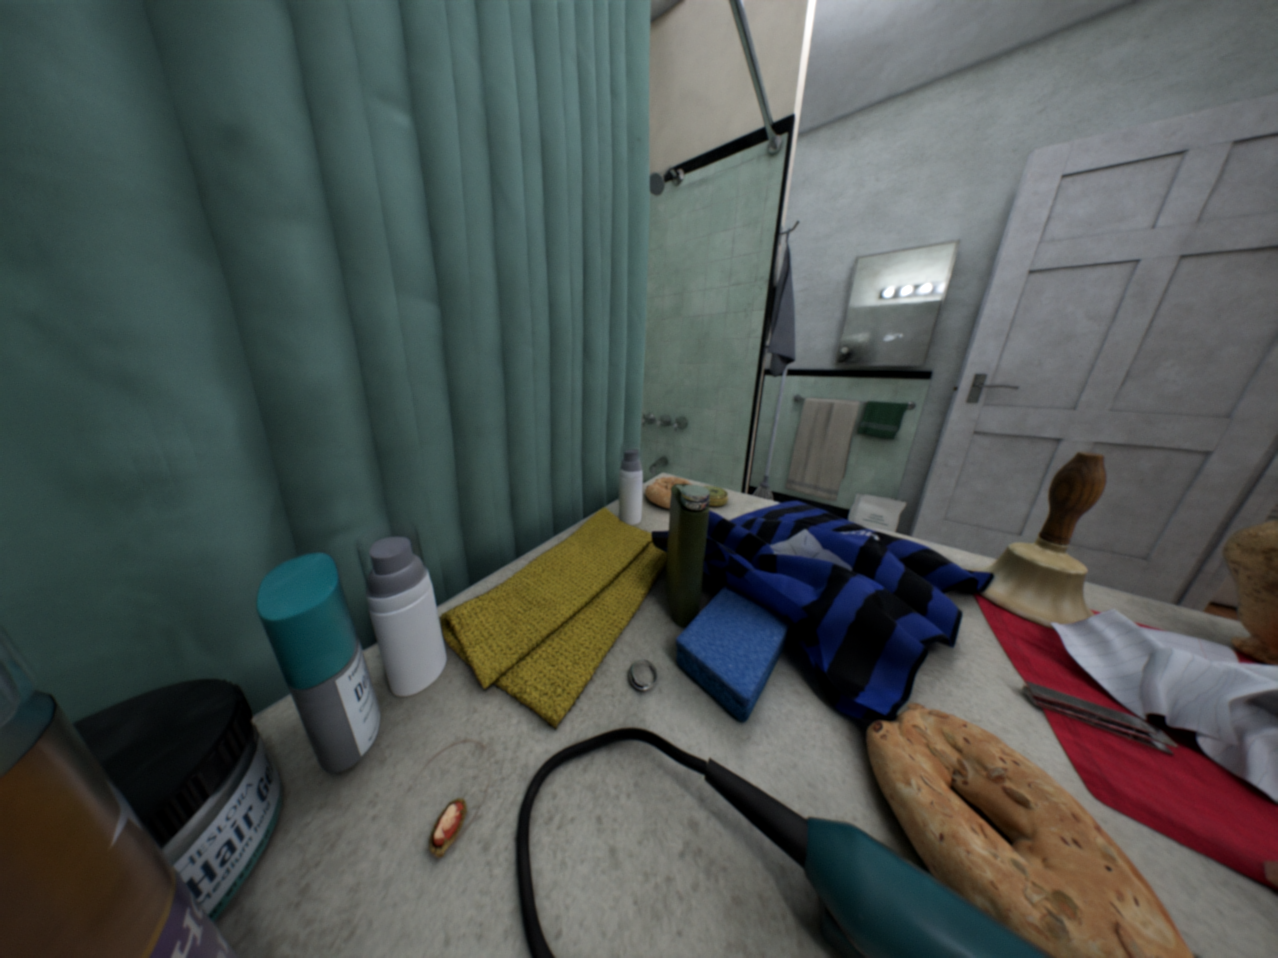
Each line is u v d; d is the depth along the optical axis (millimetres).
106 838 60
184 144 159
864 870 108
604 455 506
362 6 193
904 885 105
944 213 1516
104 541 162
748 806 131
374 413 242
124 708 128
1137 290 1171
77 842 56
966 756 155
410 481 266
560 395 395
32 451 145
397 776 160
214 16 153
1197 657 186
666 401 1536
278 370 195
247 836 126
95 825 58
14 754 50
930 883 106
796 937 116
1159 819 148
